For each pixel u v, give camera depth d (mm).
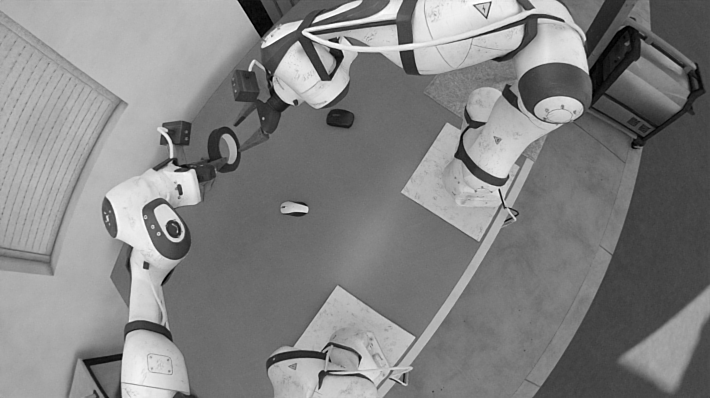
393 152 1033
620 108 1458
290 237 1000
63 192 838
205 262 1014
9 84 417
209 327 947
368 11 337
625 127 1573
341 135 1073
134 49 825
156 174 439
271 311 942
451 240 935
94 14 570
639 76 1133
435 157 1001
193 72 1185
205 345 930
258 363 896
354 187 1018
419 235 952
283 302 946
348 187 1020
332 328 898
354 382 527
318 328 903
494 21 276
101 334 1218
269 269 980
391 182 1007
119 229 343
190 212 1076
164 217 405
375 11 336
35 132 600
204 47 1153
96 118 883
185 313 971
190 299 984
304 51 441
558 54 277
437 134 1031
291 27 416
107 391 1351
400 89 1094
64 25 484
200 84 1268
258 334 925
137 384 232
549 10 290
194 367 908
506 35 284
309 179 1045
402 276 926
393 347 861
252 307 952
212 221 1053
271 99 599
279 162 1077
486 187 603
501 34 284
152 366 261
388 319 895
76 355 1008
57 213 831
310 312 928
